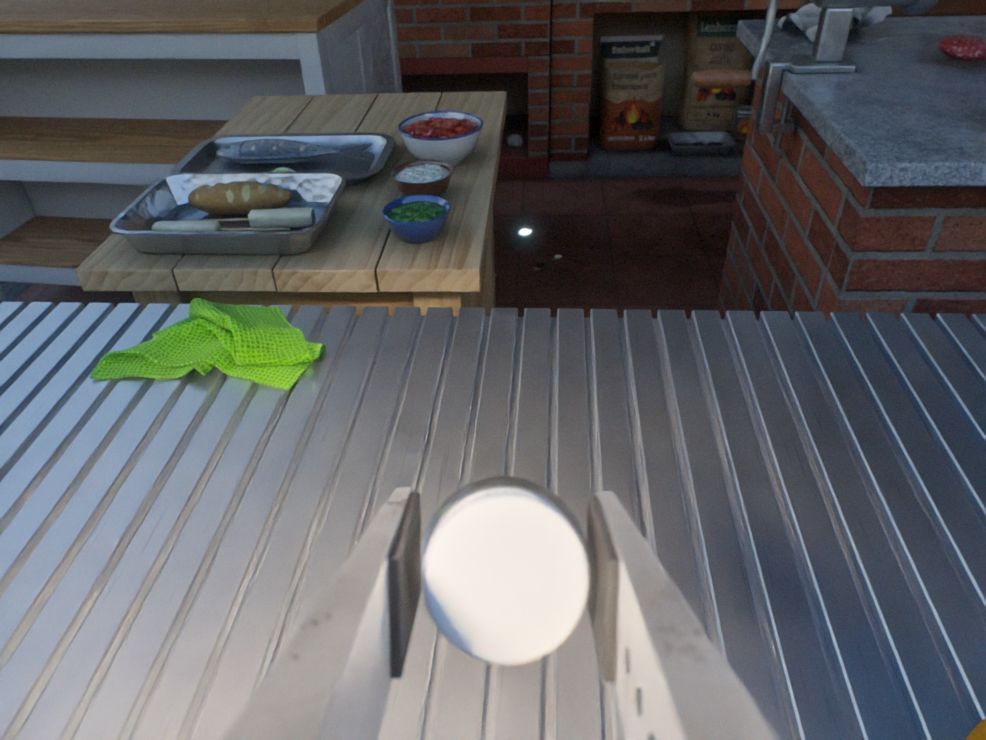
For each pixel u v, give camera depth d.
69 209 2.362
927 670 0.486
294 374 0.769
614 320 0.832
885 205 0.959
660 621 0.105
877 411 0.705
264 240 1.004
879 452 0.649
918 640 0.503
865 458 0.644
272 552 0.586
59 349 0.827
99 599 0.556
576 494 0.623
